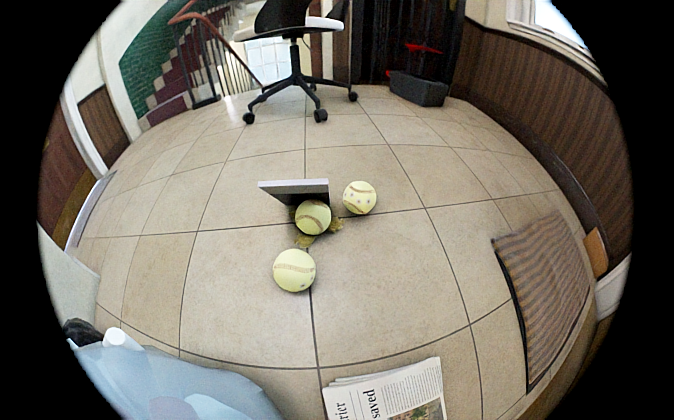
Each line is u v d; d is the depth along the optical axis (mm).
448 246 351
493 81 878
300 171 505
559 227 341
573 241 283
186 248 341
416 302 281
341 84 818
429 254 341
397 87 1014
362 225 390
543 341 136
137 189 495
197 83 1083
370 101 921
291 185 258
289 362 218
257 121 762
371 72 1167
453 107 1040
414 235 372
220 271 314
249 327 251
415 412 130
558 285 208
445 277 307
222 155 583
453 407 131
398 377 177
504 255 308
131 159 732
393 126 704
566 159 432
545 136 574
